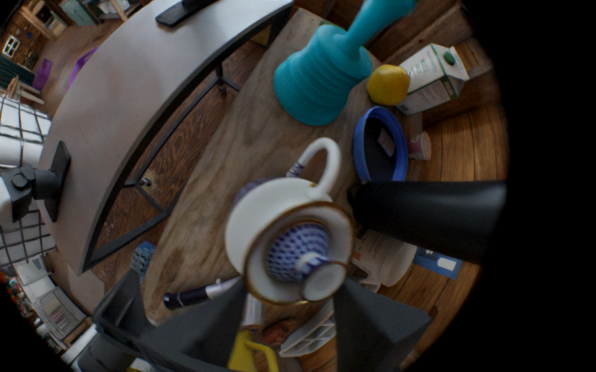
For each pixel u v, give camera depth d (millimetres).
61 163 164
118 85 194
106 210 201
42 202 156
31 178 87
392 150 218
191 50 204
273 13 232
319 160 229
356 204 170
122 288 97
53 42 1134
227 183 220
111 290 96
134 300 97
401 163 220
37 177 107
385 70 178
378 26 67
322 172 227
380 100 219
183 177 999
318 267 55
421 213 66
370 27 75
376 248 140
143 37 206
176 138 1023
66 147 177
